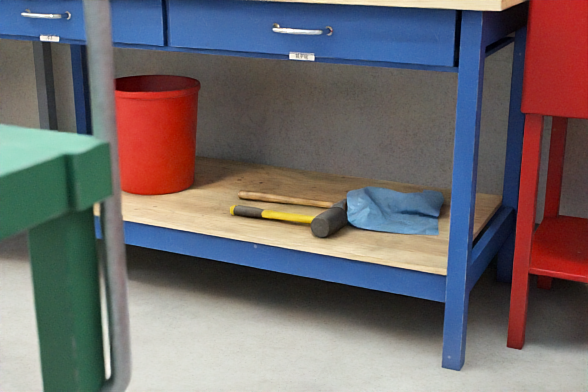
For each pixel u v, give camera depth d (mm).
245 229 2166
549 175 2327
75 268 880
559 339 2132
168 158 2400
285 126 2731
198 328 2184
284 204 2357
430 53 1801
